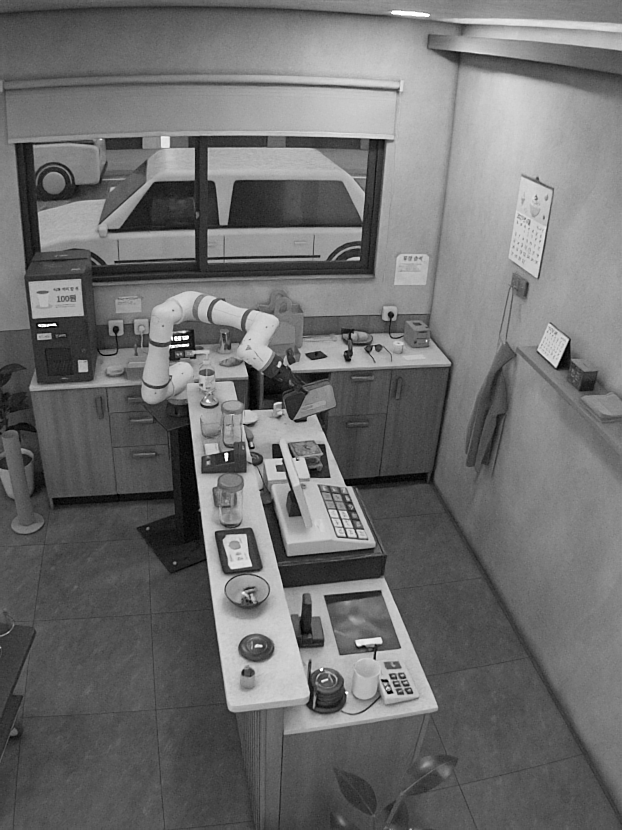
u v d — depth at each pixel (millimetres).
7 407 3736
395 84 3621
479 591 3683
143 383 3255
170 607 3473
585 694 2800
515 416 3398
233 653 1900
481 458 3613
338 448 4253
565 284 2870
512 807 2543
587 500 2796
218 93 3505
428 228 4142
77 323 3552
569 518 2939
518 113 3105
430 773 1574
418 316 4424
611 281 2544
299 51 3490
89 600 3467
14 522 3934
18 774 2539
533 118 2978
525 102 3028
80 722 2810
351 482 4477
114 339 4087
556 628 3054
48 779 2540
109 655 3161
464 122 3694
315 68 3552
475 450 3658
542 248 3018
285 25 3407
